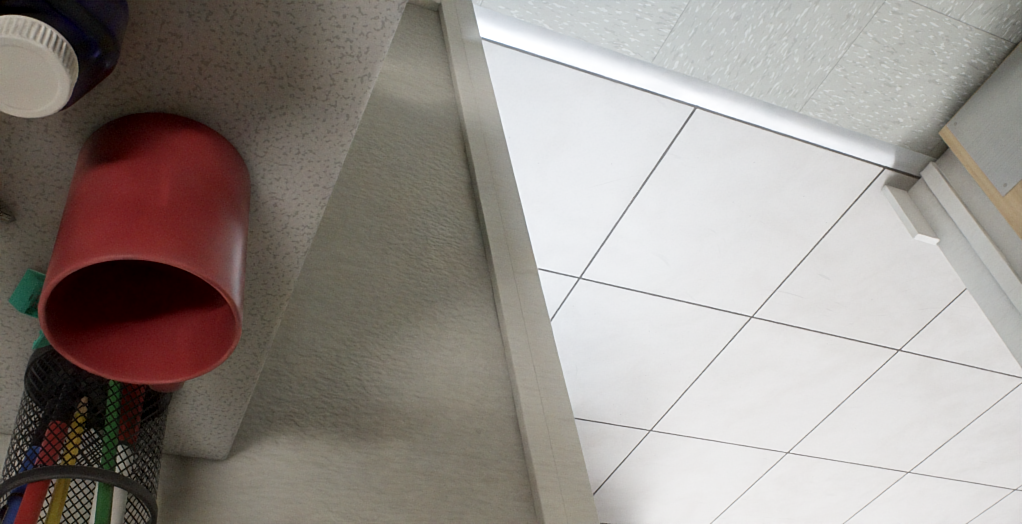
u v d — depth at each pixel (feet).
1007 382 7.612
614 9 4.662
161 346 1.408
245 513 2.026
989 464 8.590
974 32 5.033
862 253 6.234
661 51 4.877
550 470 2.418
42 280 1.589
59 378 1.641
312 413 2.285
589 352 6.653
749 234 5.967
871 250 6.223
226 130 1.433
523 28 4.670
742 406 7.395
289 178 1.515
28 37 1.077
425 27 3.908
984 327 7.017
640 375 6.928
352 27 1.332
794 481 8.377
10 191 1.467
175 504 1.974
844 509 8.890
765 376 7.134
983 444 8.306
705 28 4.808
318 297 2.566
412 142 3.276
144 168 1.297
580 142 5.253
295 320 2.473
